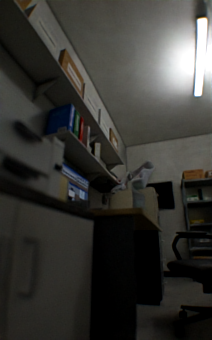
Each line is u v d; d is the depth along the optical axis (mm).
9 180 405
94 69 2309
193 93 2611
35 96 1276
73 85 1335
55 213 558
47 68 1179
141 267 1710
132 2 1535
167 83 2491
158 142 3954
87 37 1898
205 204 3050
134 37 1889
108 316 719
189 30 1761
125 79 2455
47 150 626
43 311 439
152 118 3236
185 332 967
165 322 1154
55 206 561
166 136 3772
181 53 2039
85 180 1763
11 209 401
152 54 2080
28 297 369
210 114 3063
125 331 674
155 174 3709
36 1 1357
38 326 409
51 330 450
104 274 794
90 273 726
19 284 385
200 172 3086
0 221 368
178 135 3725
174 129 3531
